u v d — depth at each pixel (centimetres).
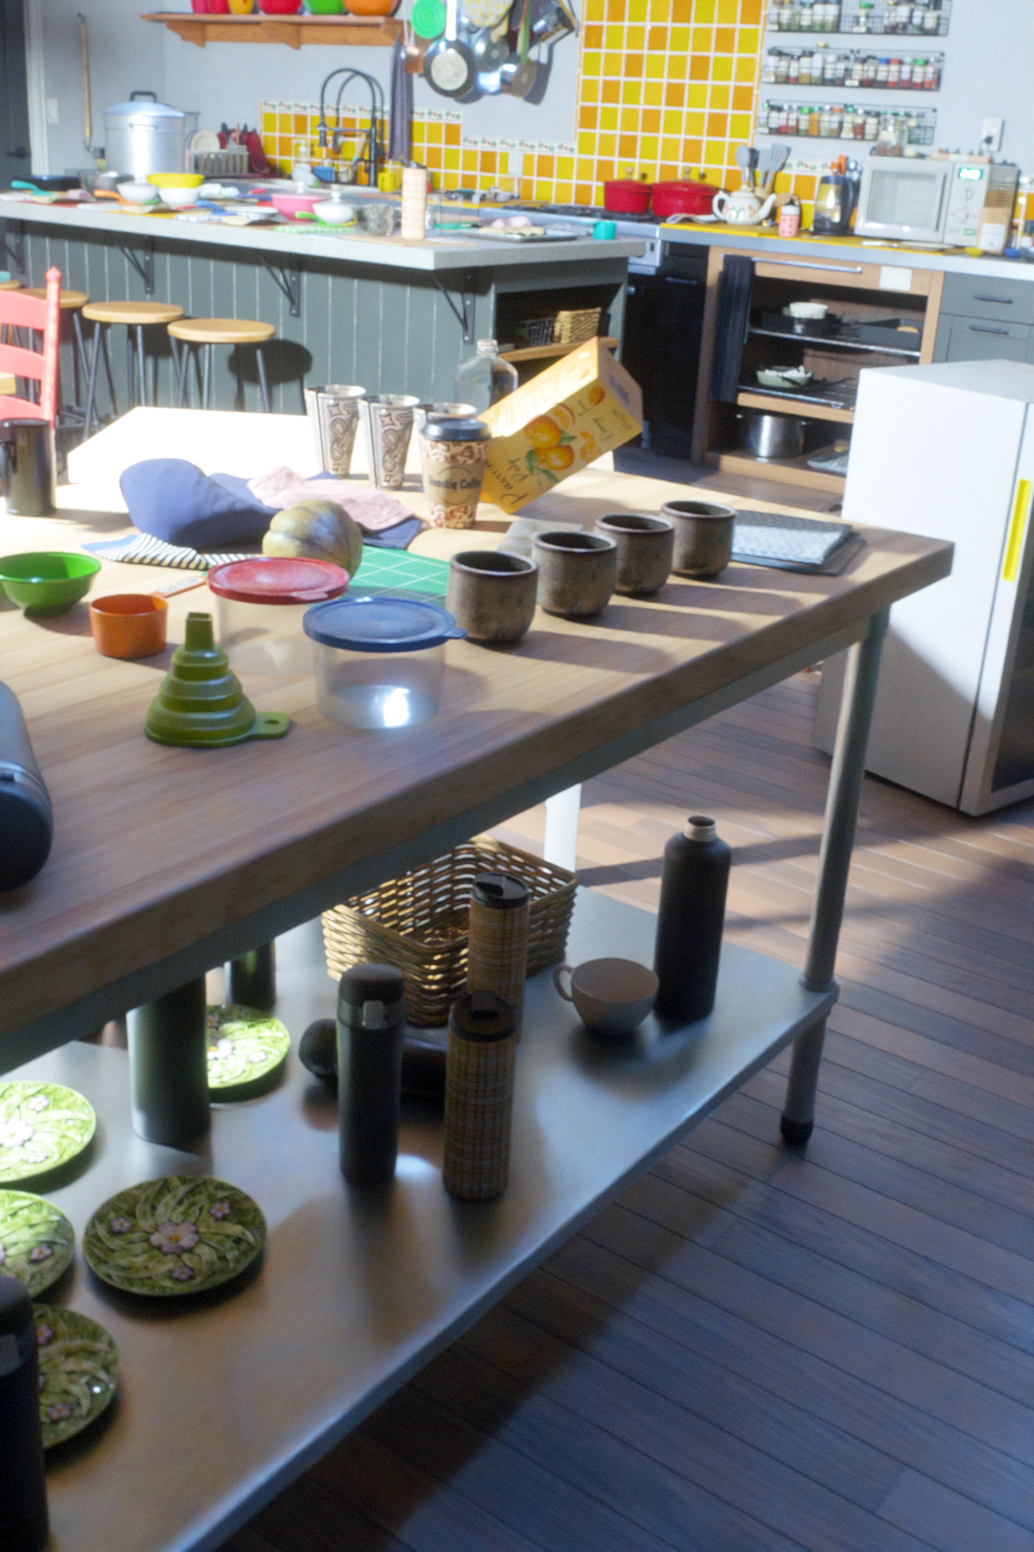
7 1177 161.9
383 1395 142.5
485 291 470.5
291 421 295.0
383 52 762.5
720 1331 184.9
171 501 167.6
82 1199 162.4
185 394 533.9
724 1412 173.2
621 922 224.8
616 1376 177.4
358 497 180.8
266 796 109.7
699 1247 198.6
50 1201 161.8
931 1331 186.6
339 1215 162.4
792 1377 178.6
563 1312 186.5
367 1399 140.3
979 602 313.9
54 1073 182.9
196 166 811.8
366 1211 163.2
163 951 96.8
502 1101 162.0
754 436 640.3
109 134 606.6
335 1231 160.0
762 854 306.9
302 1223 160.9
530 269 480.6
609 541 152.8
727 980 211.2
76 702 124.5
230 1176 167.3
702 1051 194.7
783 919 282.1
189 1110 171.0
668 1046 195.4
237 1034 190.4
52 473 177.0
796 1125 217.8
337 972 204.9
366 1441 166.7
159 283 552.1
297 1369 142.2
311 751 117.7
